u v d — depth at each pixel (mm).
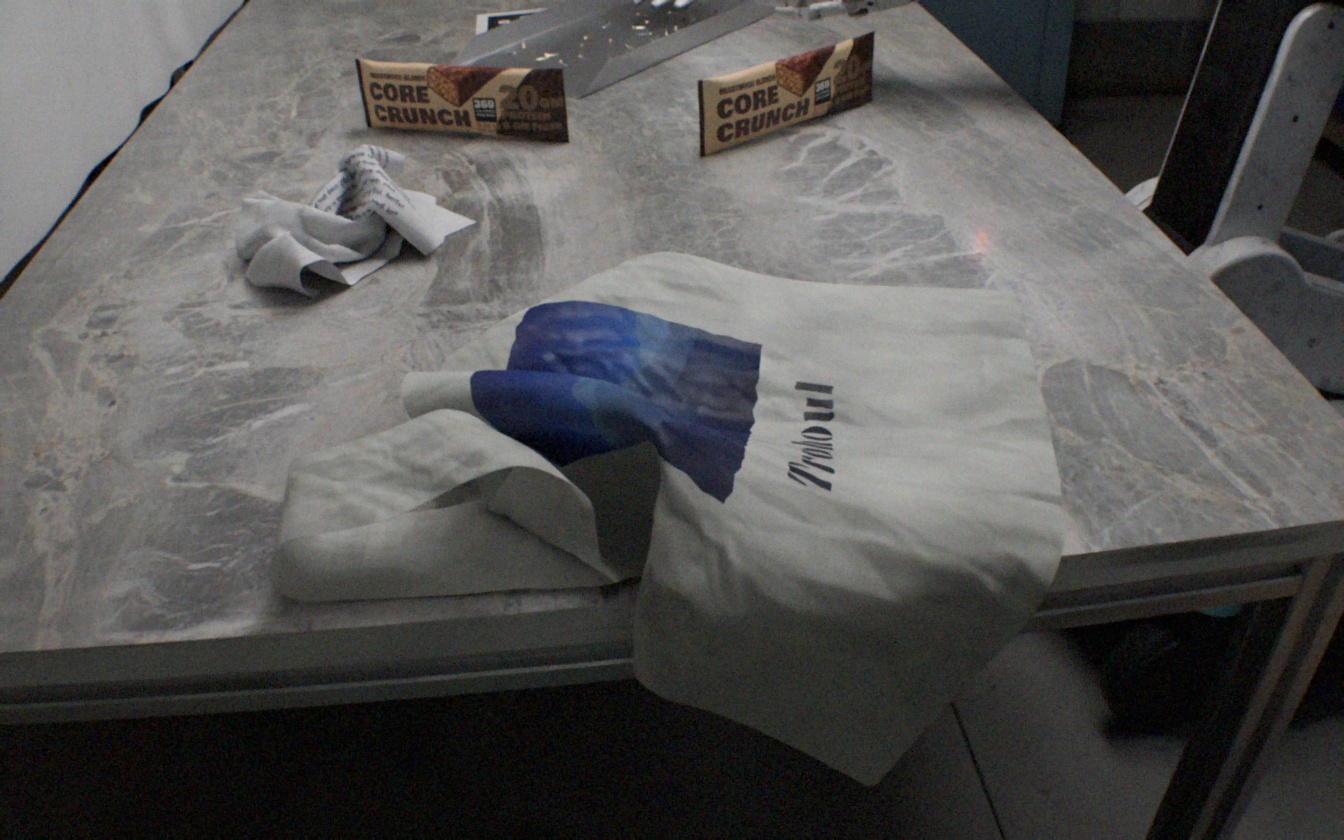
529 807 1255
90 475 539
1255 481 502
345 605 460
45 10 802
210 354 630
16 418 585
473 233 742
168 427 571
